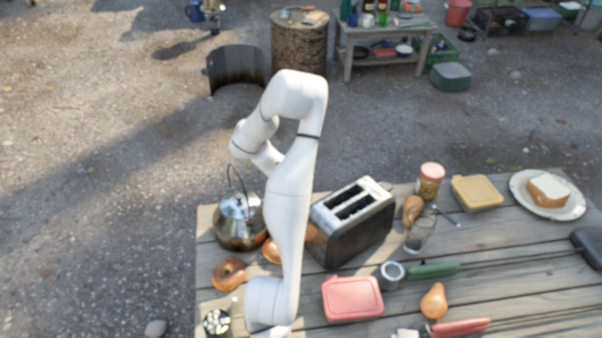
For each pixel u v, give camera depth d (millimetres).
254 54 3260
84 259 2092
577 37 4353
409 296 1158
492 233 1340
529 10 4463
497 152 2839
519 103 3323
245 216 1198
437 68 3568
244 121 1065
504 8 4951
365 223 1166
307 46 3191
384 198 1203
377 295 1099
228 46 3221
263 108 837
